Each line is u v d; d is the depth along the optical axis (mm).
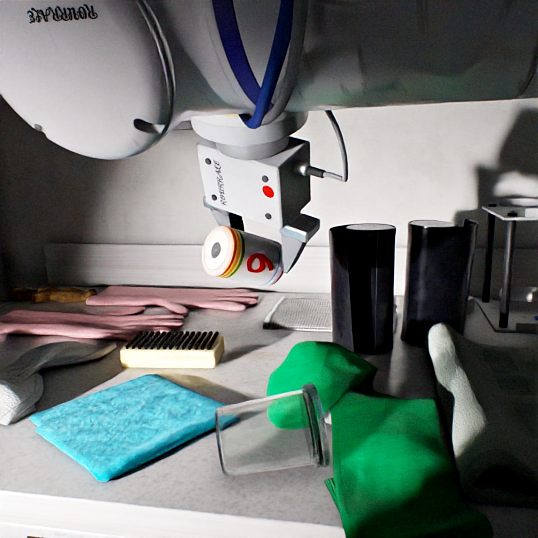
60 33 201
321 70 194
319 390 492
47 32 203
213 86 216
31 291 961
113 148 233
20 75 222
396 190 921
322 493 397
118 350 703
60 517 403
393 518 362
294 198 435
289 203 431
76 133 234
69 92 219
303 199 451
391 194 924
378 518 362
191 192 990
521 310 828
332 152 926
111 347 678
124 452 442
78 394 574
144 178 1001
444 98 200
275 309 844
